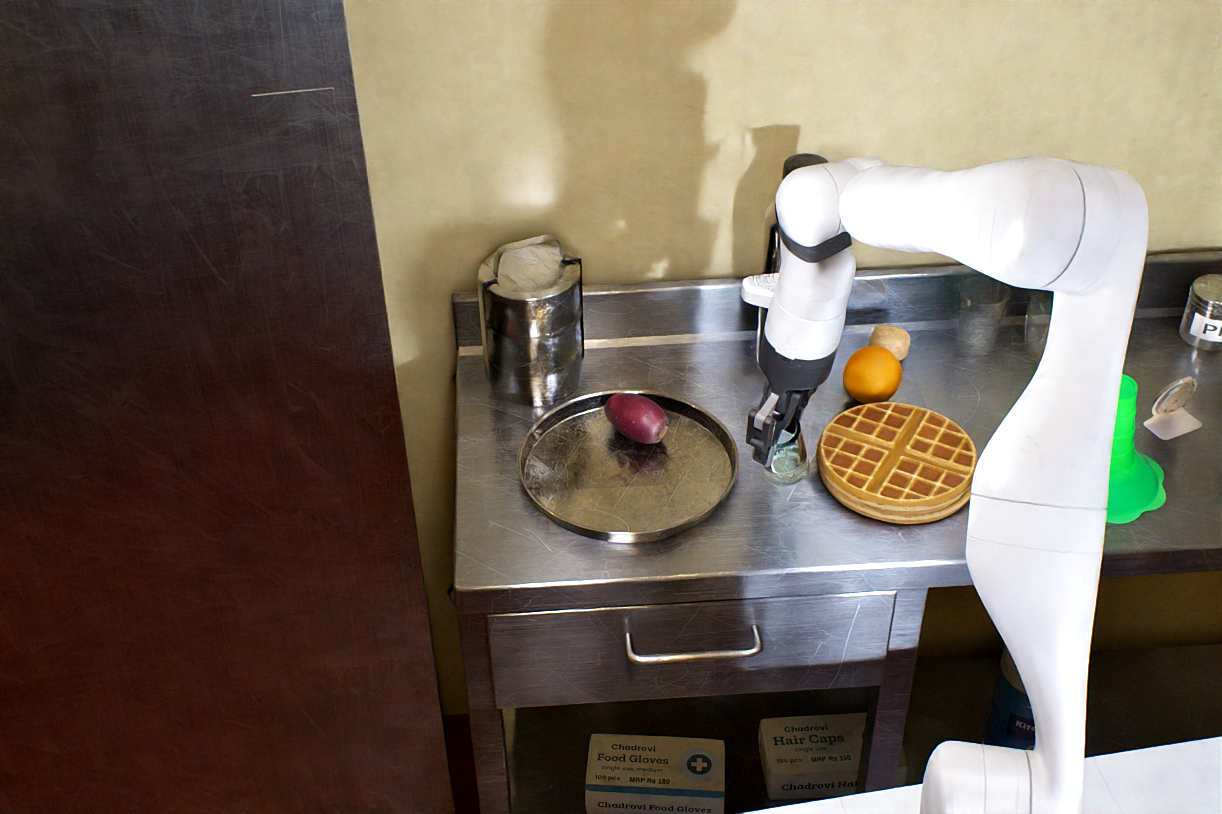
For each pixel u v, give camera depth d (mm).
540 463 1673
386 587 1888
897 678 1680
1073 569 988
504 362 1726
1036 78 1685
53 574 1781
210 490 1739
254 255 1548
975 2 1621
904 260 1835
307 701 1999
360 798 2149
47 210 1476
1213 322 1781
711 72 1656
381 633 1939
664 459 1673
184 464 1708
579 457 1680
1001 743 2083
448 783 2161
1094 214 976
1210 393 1743
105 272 1532
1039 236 969
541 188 1738
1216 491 1609
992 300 1846
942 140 1729
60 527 1736
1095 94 1703
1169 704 2222
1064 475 985
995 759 1019
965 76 1678
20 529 1728
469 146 1697
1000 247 994
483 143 1696
